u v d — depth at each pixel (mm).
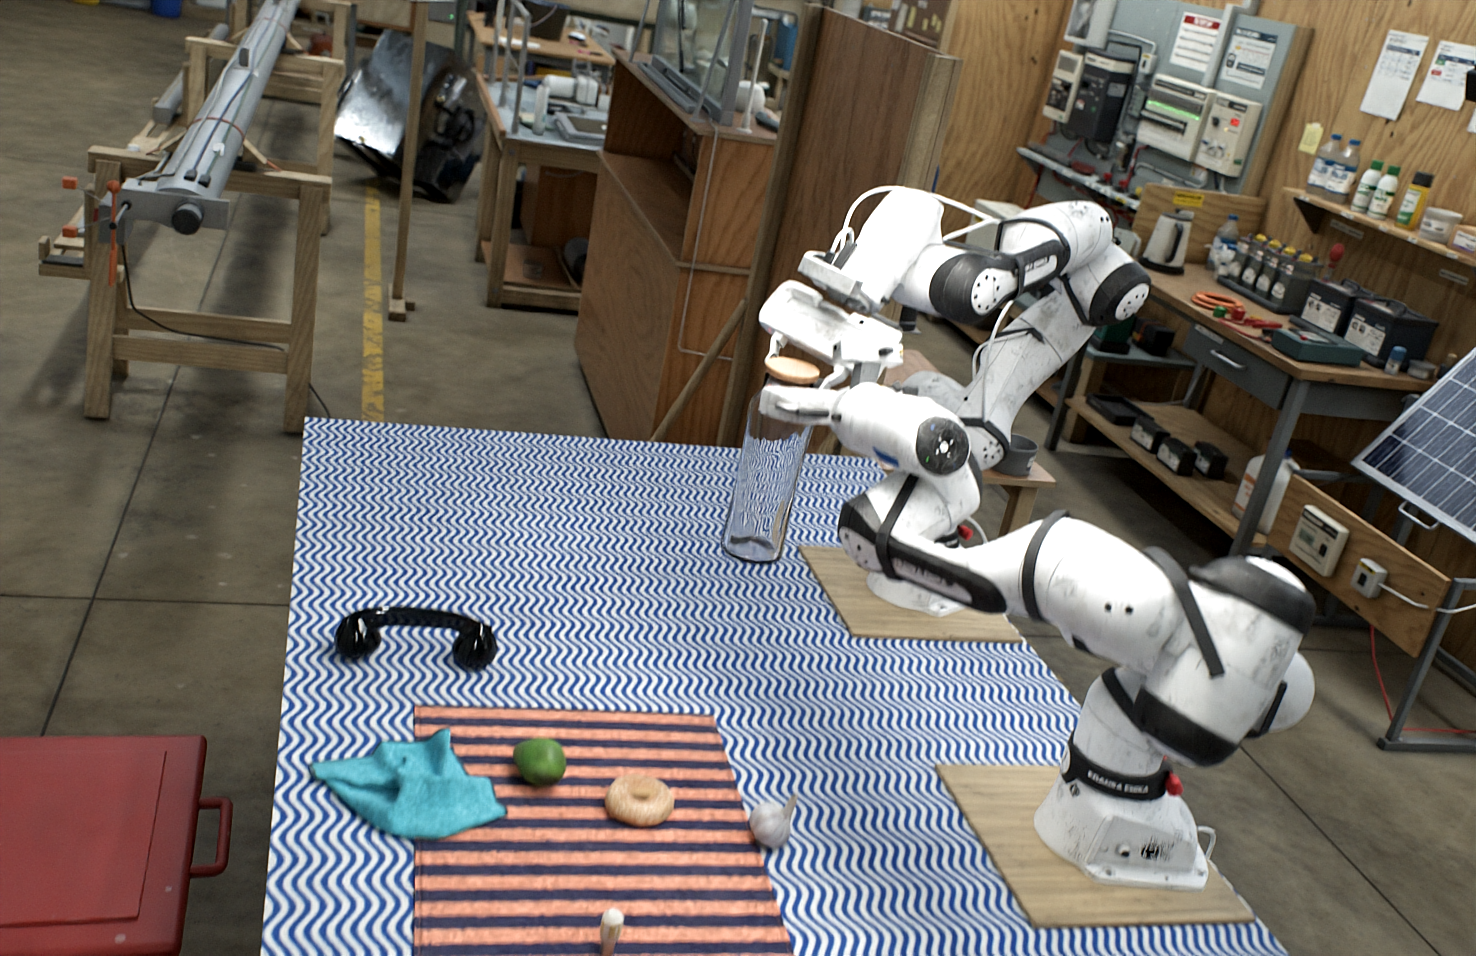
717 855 1662
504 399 5289
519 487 2539
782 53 14133
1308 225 5370
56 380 4704
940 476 1549
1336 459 5001
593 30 13510
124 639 3362
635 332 4640
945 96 2789
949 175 7681
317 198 4477
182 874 1775
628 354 4723
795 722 1970
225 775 2961
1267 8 5790
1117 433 5474
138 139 6148
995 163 7715
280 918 1452
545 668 1983
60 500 3942
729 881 1622
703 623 2188
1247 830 3477
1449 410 4292
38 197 6633
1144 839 1753
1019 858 1758
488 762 1749
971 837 1796
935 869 1721
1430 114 4882
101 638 3350
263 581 3724
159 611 3502
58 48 10178
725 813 1739
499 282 6294
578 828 1661
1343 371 4436
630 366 4675
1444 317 4744
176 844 1822
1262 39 5657
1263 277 5188
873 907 1634
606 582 2256
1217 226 5676
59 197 6696
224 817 1895
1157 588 1343
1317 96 5448
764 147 4005
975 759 1969
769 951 1528
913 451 1536
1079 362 5745
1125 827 1744
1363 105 5193
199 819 2822
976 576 1461
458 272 6766
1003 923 1652
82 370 4821
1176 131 6069
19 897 1687
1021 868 1740
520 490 2528
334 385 5109
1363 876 3394
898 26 11185
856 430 1632
